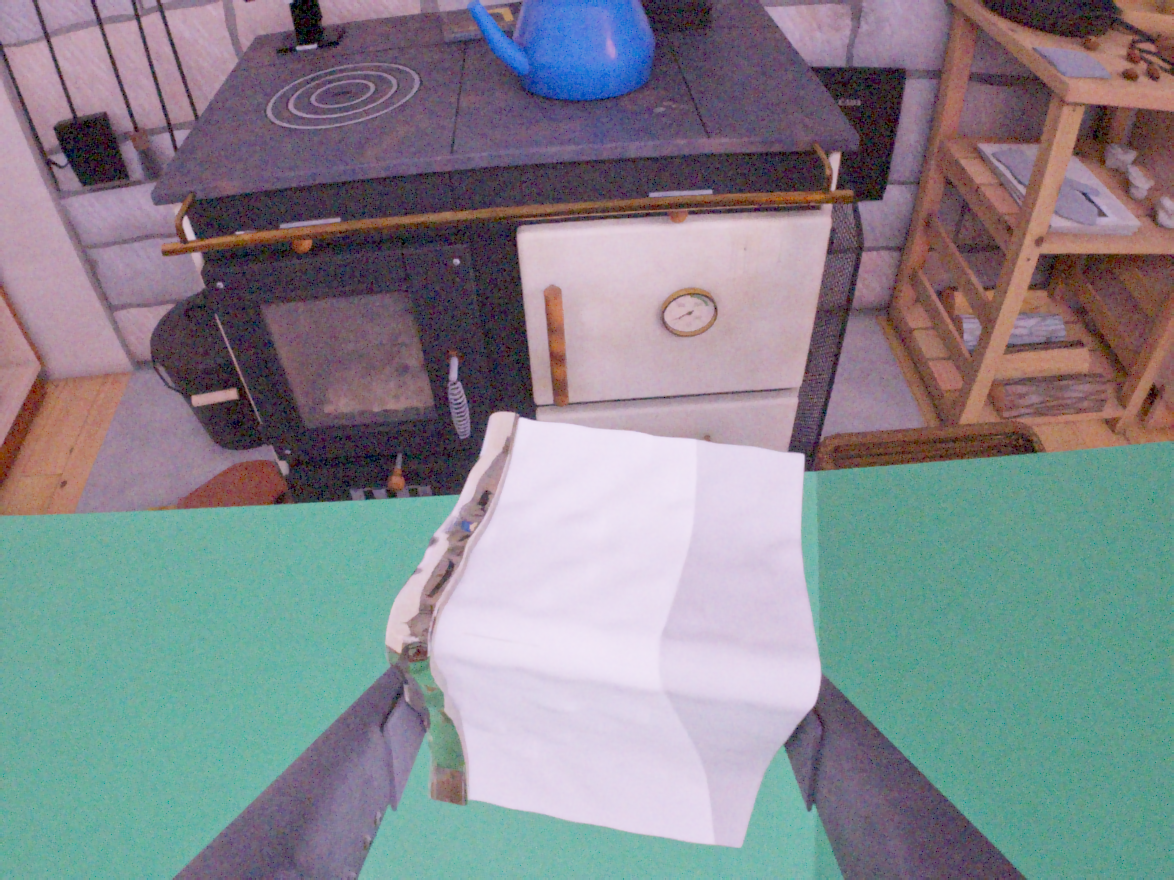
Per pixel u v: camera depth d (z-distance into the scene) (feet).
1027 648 1.569
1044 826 1.306
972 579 1.700
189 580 1.821
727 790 0.513
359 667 1.655
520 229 3.186
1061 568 1.694
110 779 1.482
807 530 1.826
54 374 6.295
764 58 3.466
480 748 0.531
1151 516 1.763
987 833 1.316
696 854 1.357
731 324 3.513
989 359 4.696
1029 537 1.760
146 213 5.317
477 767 0.540
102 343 6.096
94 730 1.558
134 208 5.273
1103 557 1.700
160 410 5.956
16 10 4.166
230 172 3.009
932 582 1.705
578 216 3.214
